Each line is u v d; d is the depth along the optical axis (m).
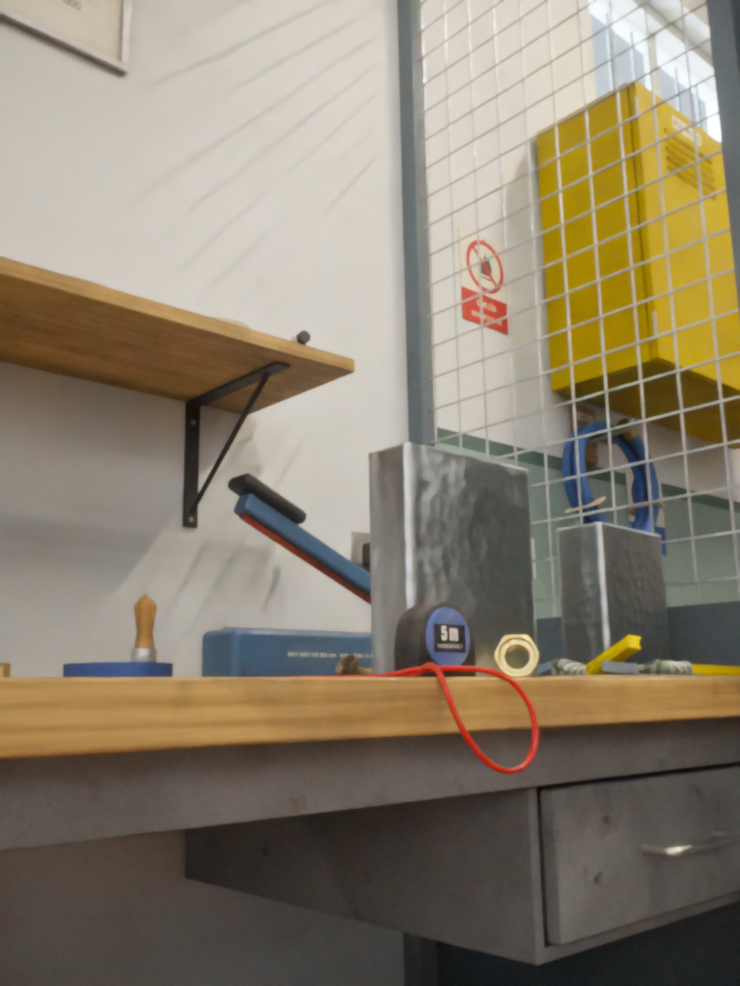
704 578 2.337
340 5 1.784
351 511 1.587
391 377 1.707
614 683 0.817
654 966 1.243
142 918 1.224
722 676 0.995
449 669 0.737
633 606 1.156
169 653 1.314
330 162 1.694
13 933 1.115
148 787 0.559
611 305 1.927
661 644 1.191
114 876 1.208
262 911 1.344
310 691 0.596
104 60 1.393
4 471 1.201
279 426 1.514
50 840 0.516
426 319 1.737
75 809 0.528
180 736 0.530
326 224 1.661
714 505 2.434
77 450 1.273
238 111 1.568
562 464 1.942
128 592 1.288
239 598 1.407
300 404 1.551
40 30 1.329
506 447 1.897
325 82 1.721
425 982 1.433
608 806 0.854
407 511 0.981
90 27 1.395
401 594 0.972
